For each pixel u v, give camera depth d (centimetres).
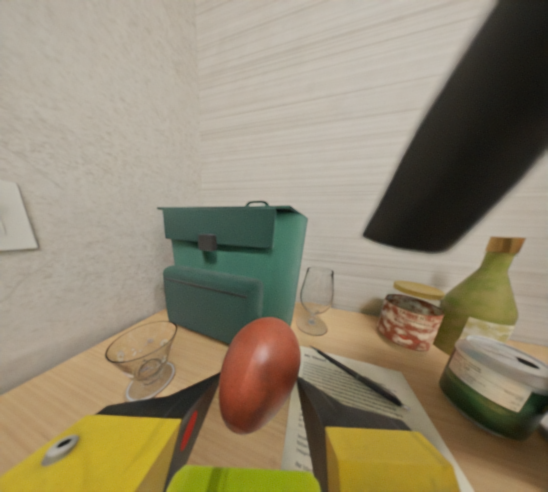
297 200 39.4
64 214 21.9
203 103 41.2
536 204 27.5
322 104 33.5
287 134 36.8
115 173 26.6
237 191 43.7
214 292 21.8
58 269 22.0
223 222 21.5
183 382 20.2
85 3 21.1
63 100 20.5
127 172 28.3
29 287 19.9
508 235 29.4
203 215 22.5
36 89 18.5
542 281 29.4
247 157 40.8
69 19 20.1
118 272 29.0
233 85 38.0
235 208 20.4
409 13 27.0
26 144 18.4
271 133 37.8
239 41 35.6
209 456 13.8
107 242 26.9
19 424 15.4
